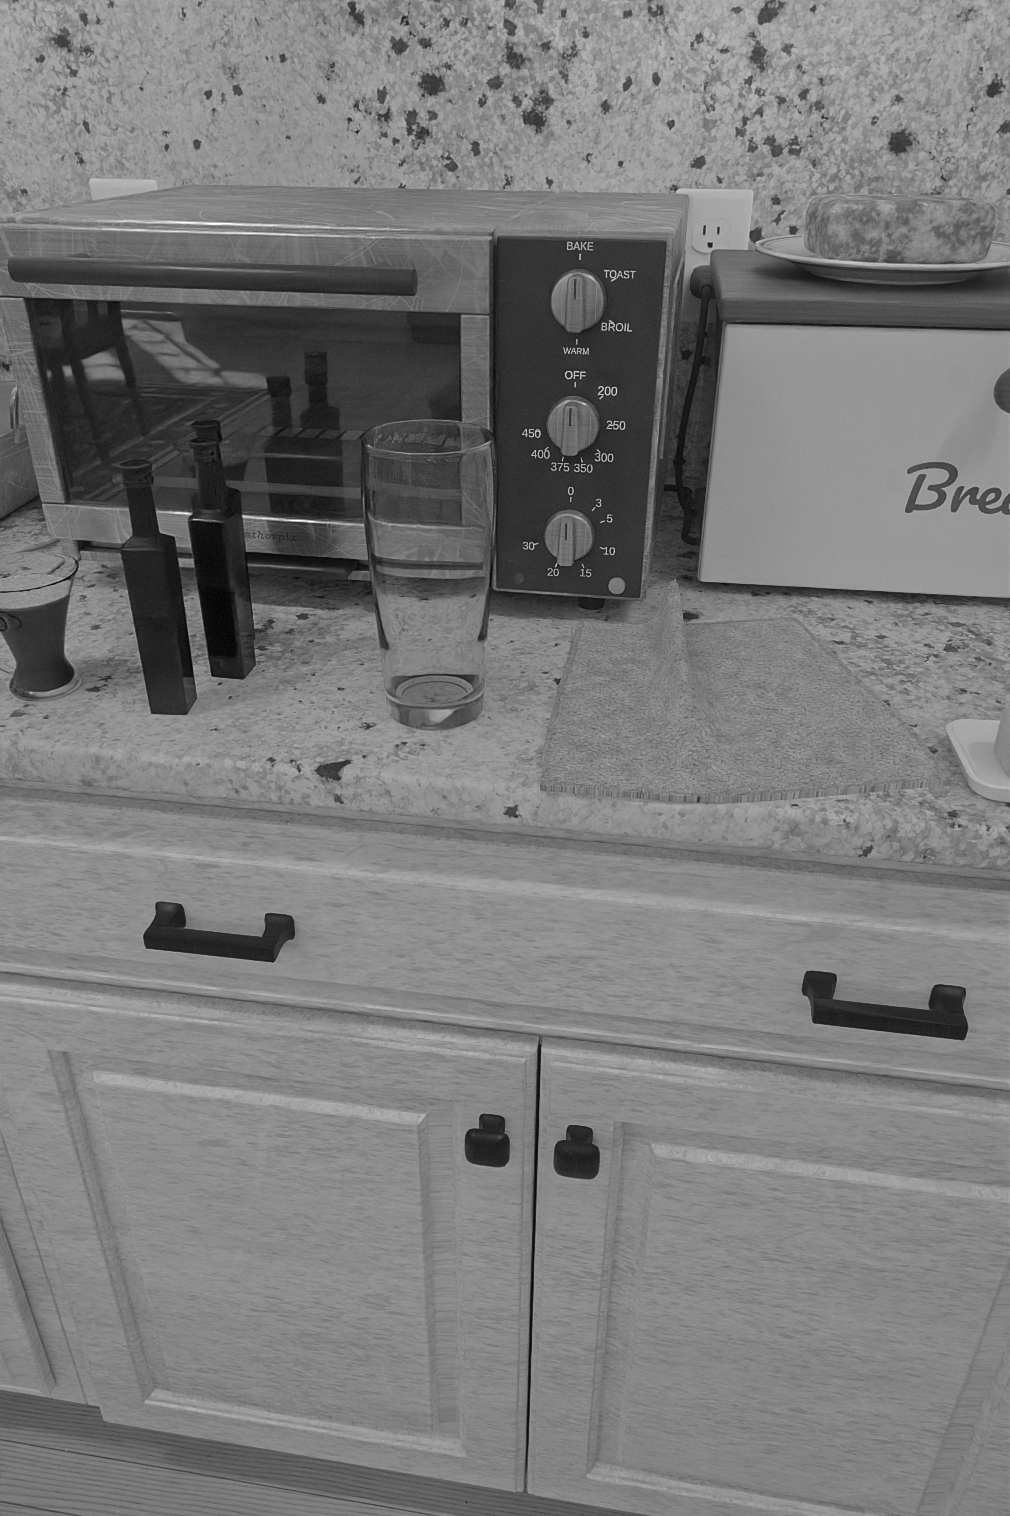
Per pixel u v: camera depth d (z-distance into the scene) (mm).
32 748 680
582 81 998
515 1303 904
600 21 973
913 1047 706
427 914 714
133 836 726
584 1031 751
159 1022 804
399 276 675
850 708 712
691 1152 793
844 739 676
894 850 620
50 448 819
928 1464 927
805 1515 992
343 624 834
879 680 757
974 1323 830
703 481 908
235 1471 1188
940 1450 924
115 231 733
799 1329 866
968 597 884
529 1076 777
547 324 726
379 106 1033
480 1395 978
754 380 800
